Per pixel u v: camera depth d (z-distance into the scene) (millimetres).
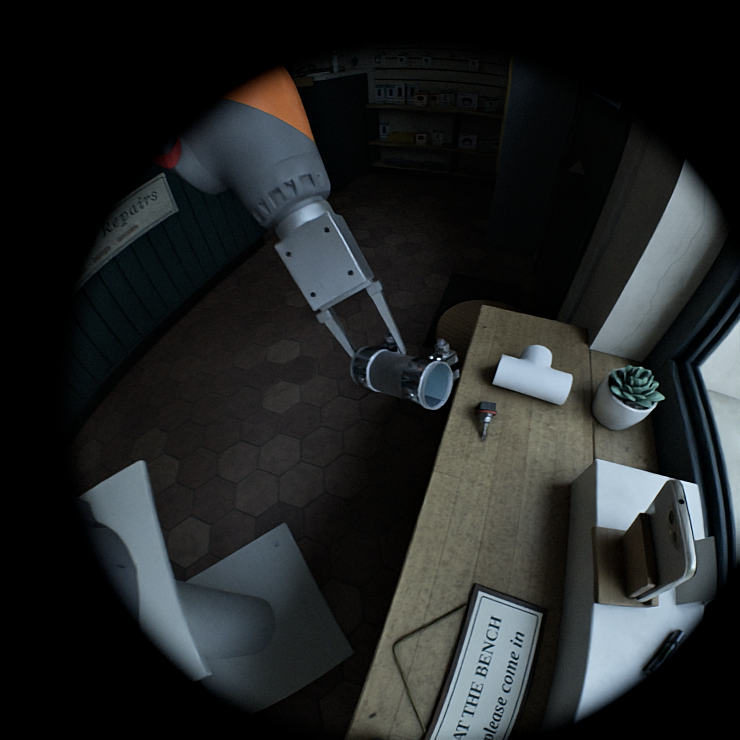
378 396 1312
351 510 1030
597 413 474
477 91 2322
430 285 1793
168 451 1134
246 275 1846
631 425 451
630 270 463
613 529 304
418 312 1646
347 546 962
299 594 863
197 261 1559
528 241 1961
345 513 1023
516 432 470
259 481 1079
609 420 457
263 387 1329
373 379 385
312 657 768
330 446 1169
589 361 563
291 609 838
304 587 876
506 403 502
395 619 325
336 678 749
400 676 292
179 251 1435
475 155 2771
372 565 931
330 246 334
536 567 358
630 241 481
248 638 658
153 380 1343
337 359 1434
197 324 1574
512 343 585
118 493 403
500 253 2033
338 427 1218
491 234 2002
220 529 974
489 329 607
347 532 989
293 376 1369
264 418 1236
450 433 467
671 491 197
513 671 290
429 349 1484
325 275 348
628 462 441
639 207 461
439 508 400
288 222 319
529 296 1753
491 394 512
